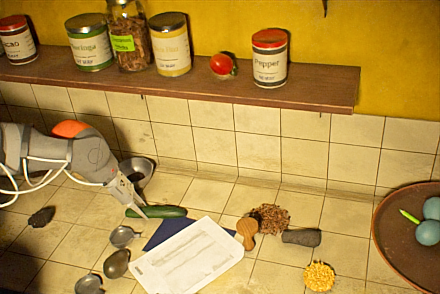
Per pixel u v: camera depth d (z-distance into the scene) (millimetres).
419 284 1114
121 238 1472
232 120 1529
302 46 1318
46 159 1202
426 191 1355
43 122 1809
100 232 1503
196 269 1354
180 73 1334
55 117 1773
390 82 1302
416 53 1233
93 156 1273
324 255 1359
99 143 1287
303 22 1276
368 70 1301
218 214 1523
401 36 1219
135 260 1399
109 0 1258
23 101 1774
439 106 1300
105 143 1305
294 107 1190
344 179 1533
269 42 1178
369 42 1254
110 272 1303
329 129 1438
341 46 1284
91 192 1659
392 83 1302
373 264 1320
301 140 1493
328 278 1265
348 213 1481
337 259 1344
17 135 1188
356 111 1387
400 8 1179
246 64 1361
